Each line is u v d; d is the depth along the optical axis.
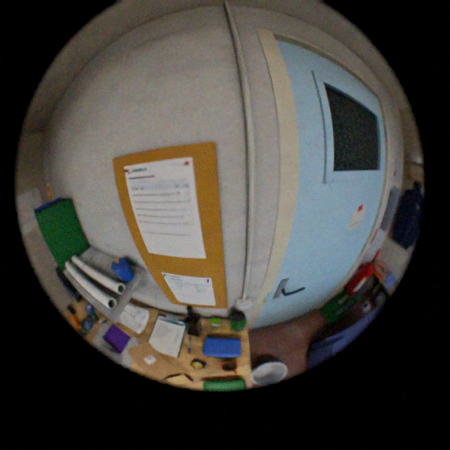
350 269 0.449
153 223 0.309
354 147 0.285
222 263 0.335
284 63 0.209
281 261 0.347
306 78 0.234
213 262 0.335
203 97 0.247
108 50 0.166
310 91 0.245
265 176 0.284
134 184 0.285
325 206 0.324
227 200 0.300
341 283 0.479
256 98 0.243
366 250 0.380
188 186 0.281
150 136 0.269
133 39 0.172
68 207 0.296
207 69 0.227
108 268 0.312
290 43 0.199
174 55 0.213
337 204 0.322
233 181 0.289
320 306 0.582
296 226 0.341
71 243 0.260
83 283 0.144
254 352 0.344
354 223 0.342
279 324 0.628
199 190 0.284
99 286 0.201
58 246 0.160
